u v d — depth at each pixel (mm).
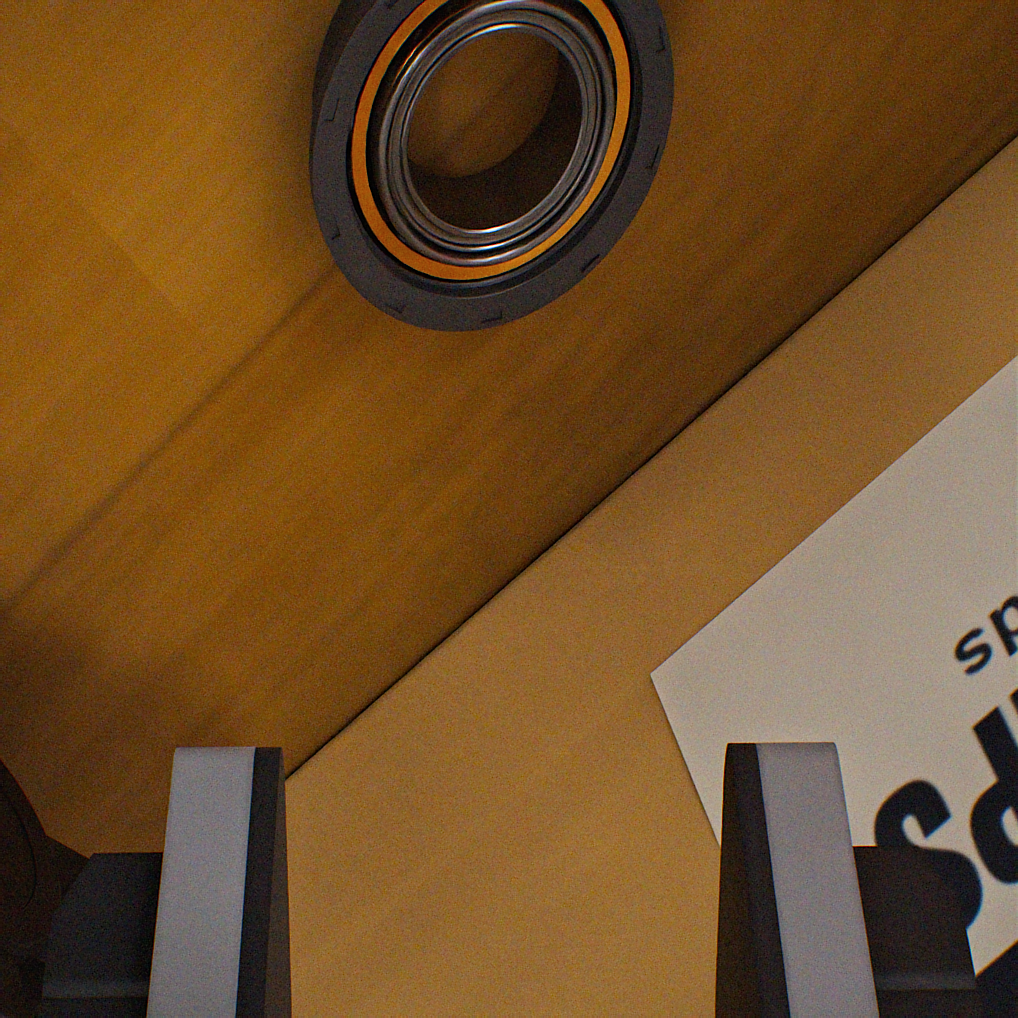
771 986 173
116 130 272
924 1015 178
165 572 299
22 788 307
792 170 299
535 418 304
